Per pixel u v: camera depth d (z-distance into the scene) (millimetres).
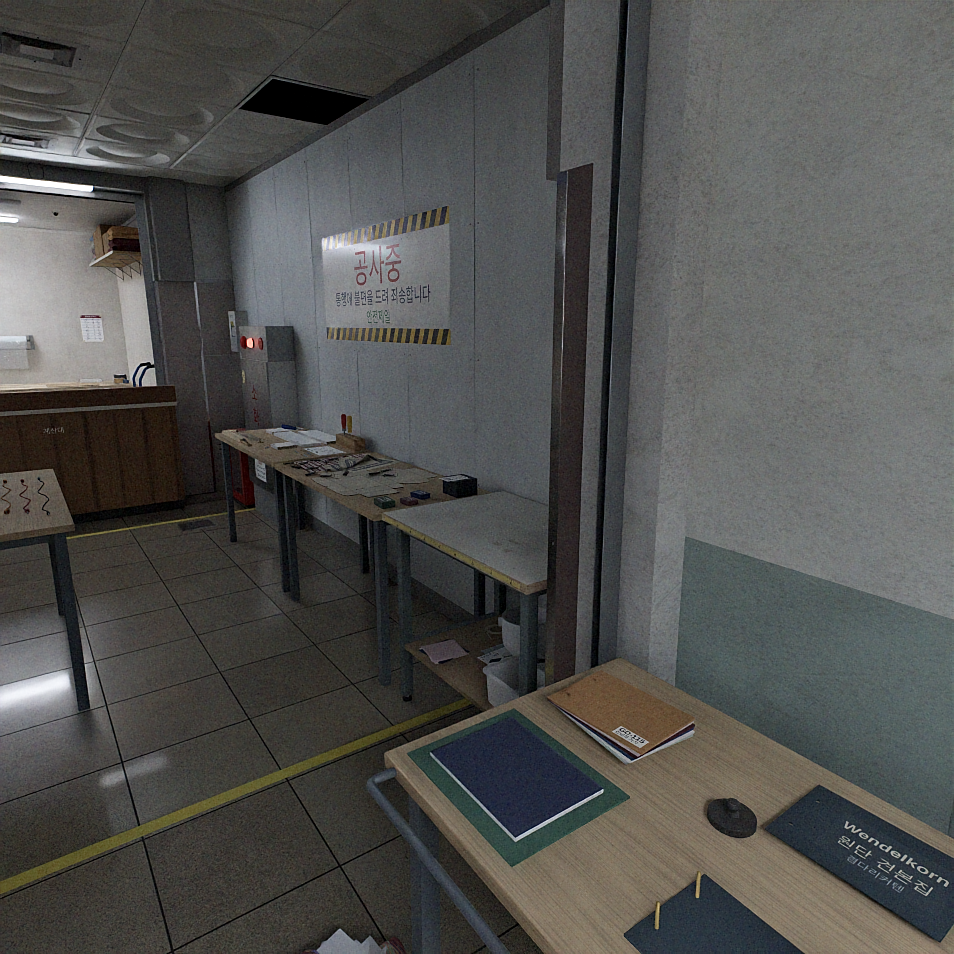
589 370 1541
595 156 1444
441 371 3251
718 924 843
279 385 4844
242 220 5440
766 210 1250
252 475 5413
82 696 2683
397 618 3499
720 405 1383
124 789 2241
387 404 3770
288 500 3596
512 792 1061
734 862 942
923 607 1120
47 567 4262
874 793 1231
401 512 2588
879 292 1111
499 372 2865
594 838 983
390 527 3947
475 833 992
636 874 921
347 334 4083
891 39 1056
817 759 1313
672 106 1273
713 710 1303
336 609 3612
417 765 1140
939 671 1114
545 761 1133
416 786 1091
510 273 2717
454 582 3415
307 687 2843
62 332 7589
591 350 1528
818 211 1174
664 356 1361
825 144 1152
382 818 2097
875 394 1136
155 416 5333
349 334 4059
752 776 1117
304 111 3673
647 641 1504
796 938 831
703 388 1411
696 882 878
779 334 1260
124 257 6250
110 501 5263
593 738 1215
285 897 1819
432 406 3365
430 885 1206
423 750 1175
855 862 932
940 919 848
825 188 1160
